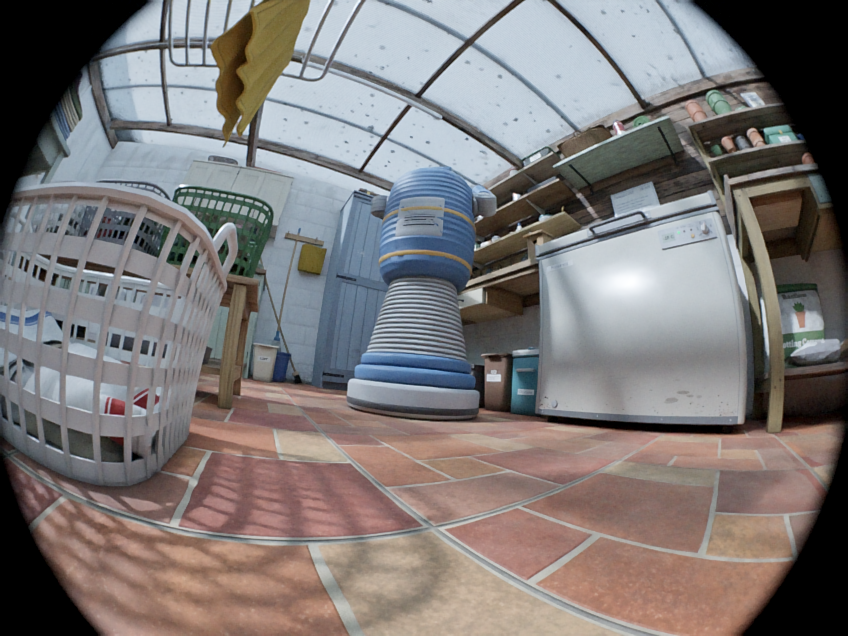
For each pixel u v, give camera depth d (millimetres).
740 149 545
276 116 1963
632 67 912
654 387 773
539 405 1221
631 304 894
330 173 2925
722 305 559
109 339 304
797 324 375
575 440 718
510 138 2099
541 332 1277
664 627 51
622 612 81
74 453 105
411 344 1175
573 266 1152
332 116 2042
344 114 2023
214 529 146
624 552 148
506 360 1750
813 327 284
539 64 1241
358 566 155
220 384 650
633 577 112
